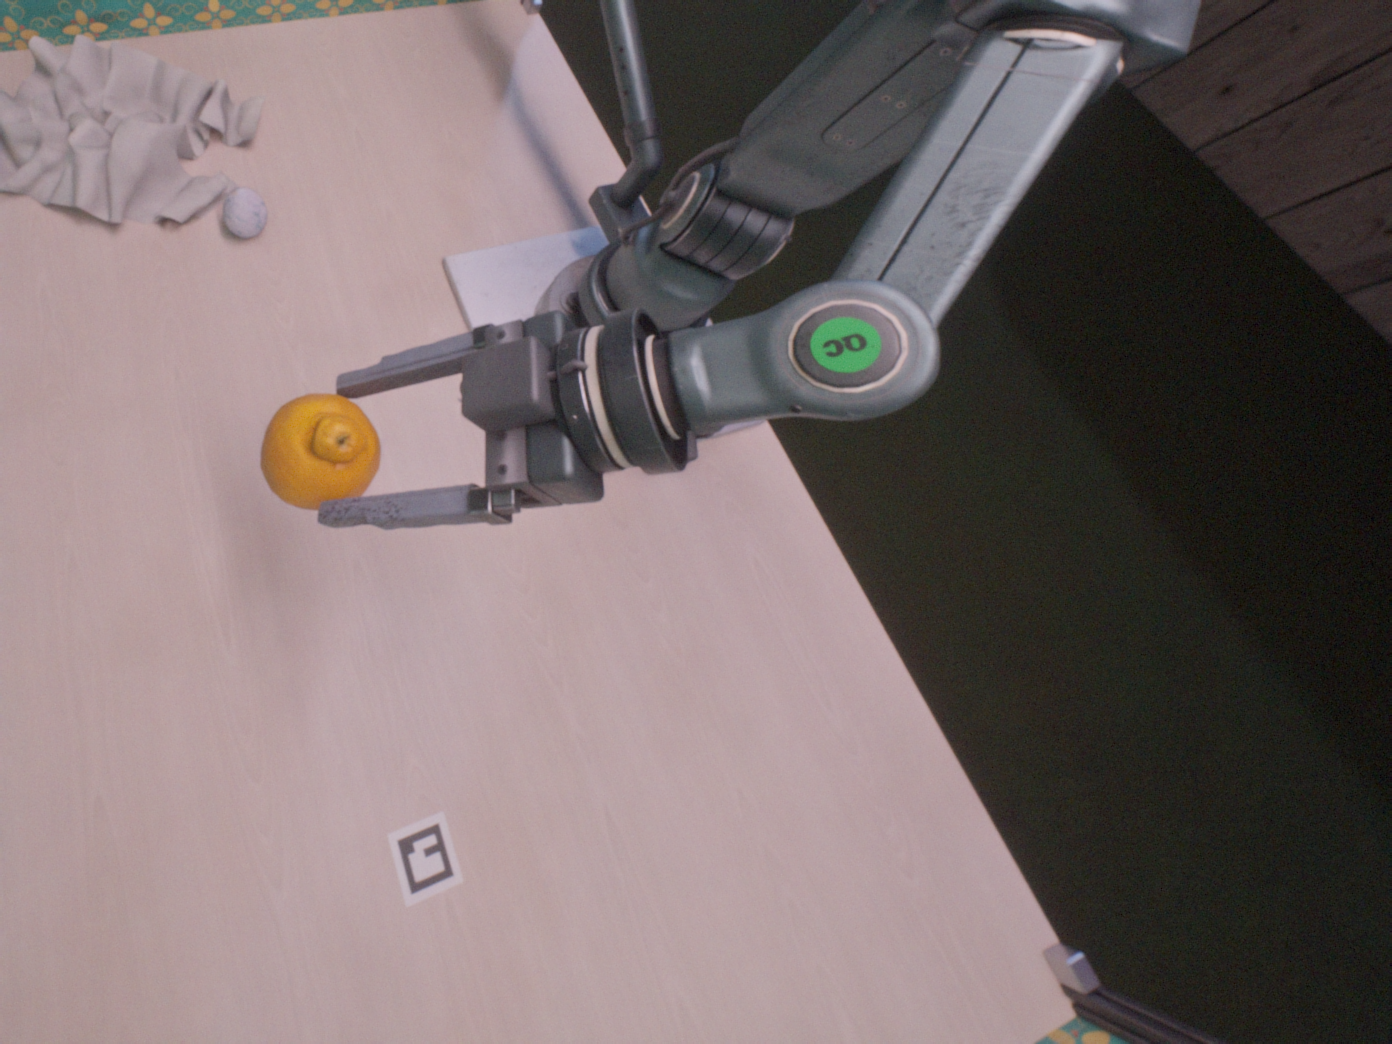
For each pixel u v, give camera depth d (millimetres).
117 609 497
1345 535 1606
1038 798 1266
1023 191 209
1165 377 1754
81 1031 396
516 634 523
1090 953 1166
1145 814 1276
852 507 1485
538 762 486
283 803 457
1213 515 1586
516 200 715
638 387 224
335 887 440
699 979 442
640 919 452
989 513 1519
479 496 268
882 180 1954
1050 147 206
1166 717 1363
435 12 832
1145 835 1260
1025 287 1836
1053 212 1981
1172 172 2127
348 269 652
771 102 370
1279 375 1804
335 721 482
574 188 732
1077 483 1581
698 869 469
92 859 432
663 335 526
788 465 615
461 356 315
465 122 756
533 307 642
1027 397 1673
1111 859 1235
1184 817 1282
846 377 196
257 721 476
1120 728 1342
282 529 537
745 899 464
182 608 503
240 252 646
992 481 1556
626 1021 428
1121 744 1328
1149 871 1234
